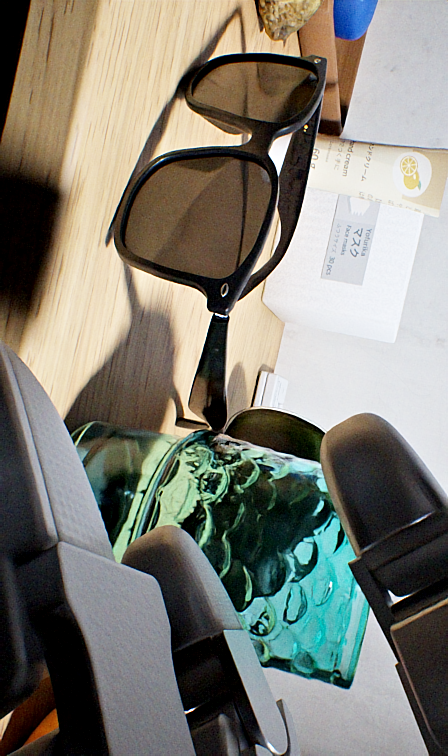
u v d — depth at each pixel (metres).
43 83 0.199
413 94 0.591
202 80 0.267
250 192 0.230
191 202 0.228
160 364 0.304
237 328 0.427
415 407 0.574
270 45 0.367
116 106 0.216
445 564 0.144
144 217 0.228
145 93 0.234
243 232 0.224
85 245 0.215
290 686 0.574
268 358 0.550
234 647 0.143
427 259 0.580
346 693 0.567
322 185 0.398
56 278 0.202
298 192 0.343
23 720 0.246
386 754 0.560
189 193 0.230
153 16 0.228
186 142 0.279
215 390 0.254
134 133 0.232
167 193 0.231
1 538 0.050
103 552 0.058
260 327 0.494
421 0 0.595
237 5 0.304
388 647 0.565
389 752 0.560
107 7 0.199
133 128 0.230
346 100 0.525
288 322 0.560
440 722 0.108
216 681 0.151
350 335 0.585
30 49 0.200
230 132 0.253
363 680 0.566
